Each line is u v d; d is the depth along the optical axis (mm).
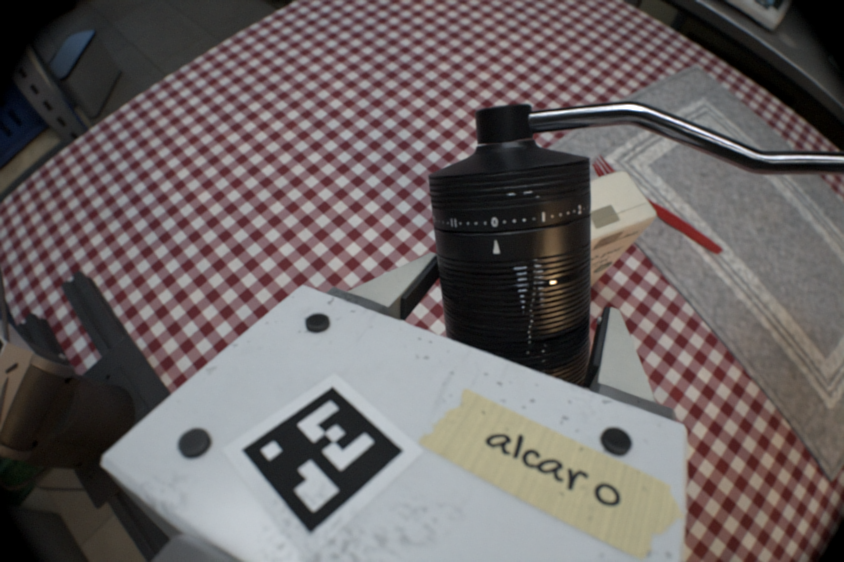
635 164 555
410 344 98
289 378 88
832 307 478
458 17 677
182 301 470
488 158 123
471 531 65
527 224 117
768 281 490
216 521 64
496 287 125
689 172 553
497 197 116
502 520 67
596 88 617
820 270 499
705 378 446
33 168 586
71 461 335
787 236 518
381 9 683
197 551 54
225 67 623
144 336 452
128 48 1944
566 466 75
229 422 79
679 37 682
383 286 141
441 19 674
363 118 581
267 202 524
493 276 124
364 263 493
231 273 485
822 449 409
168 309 466
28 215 515
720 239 512
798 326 467
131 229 506
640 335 464
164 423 77
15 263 485
